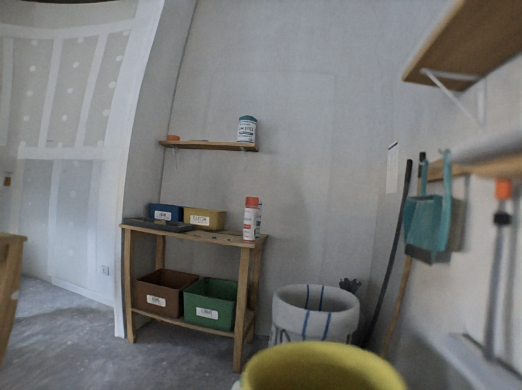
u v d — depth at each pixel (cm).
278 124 182.2
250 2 189.9
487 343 44.1
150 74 157.0
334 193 174.9
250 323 157.4
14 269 83.0
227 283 173.8
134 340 145.0
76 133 204.1
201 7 196.7
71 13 213.2
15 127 218.8
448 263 71.4
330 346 67.1
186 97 193.7
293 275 176.8
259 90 185.2
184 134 192.5
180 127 193.2
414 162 110.1
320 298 124.5
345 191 173.8
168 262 190.7
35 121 214.8
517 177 30.5
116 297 146.9
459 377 56.7
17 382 103.6
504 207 44.4
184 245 189.2
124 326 147.1
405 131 122.9
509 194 43.8
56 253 203.7
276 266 178.7
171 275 179.9
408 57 113.3
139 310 143.7
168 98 186.6
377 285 146.8
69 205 202.1
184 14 181.6
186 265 188.4
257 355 59.2
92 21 208.8
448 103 76.9
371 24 174.2
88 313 168.0
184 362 136.2
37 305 163.6
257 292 174.2
